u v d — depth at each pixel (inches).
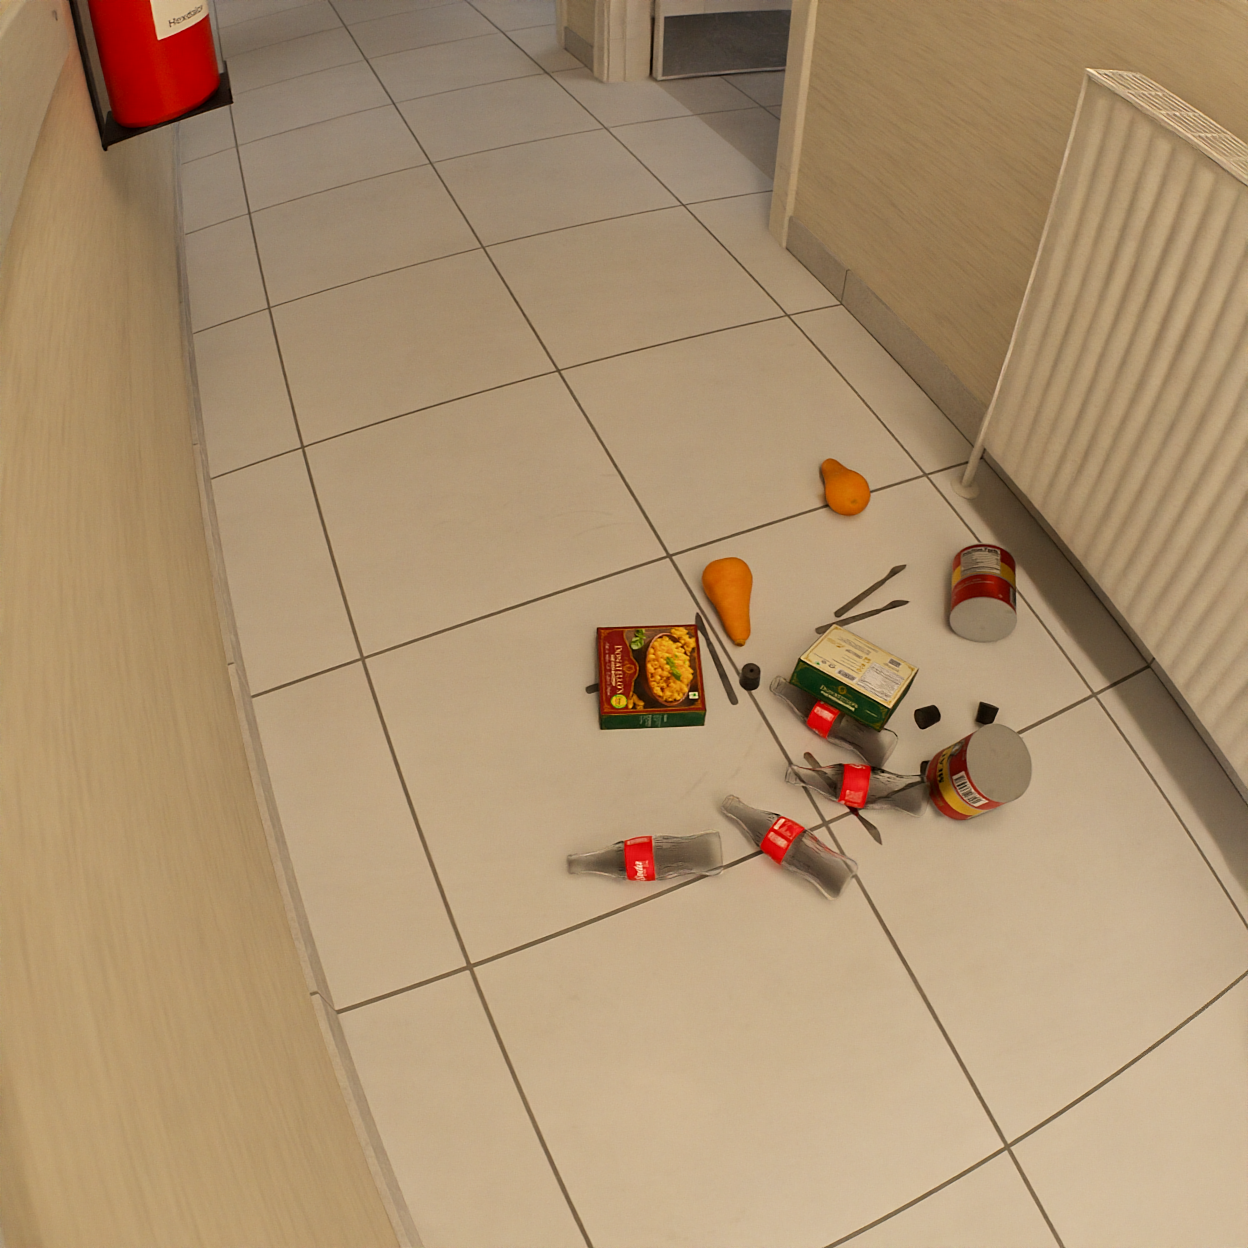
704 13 91.12
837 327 69.13
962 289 57.57
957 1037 39.85
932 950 42.35
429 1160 36.17
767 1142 37.17
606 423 61.99
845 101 60.64
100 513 28.16
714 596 52.11
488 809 46.12
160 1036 18.15
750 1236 34.68
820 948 42.45
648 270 72.70
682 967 41.84
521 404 62.94
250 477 58.79
